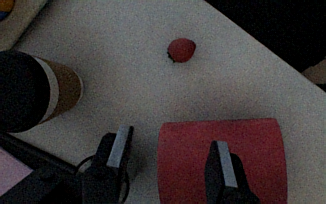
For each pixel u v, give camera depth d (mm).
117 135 152
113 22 339
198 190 252
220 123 275
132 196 348
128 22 336
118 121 345
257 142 250
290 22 531
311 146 311
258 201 124
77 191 121
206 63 324
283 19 533
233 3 547
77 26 347
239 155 248
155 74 334
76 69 350
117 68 342
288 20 532
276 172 240
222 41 320
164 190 257
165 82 333
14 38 345
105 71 344
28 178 116
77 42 348
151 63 334
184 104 331
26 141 367
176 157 257
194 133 267
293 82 310
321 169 310
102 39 343
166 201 261
